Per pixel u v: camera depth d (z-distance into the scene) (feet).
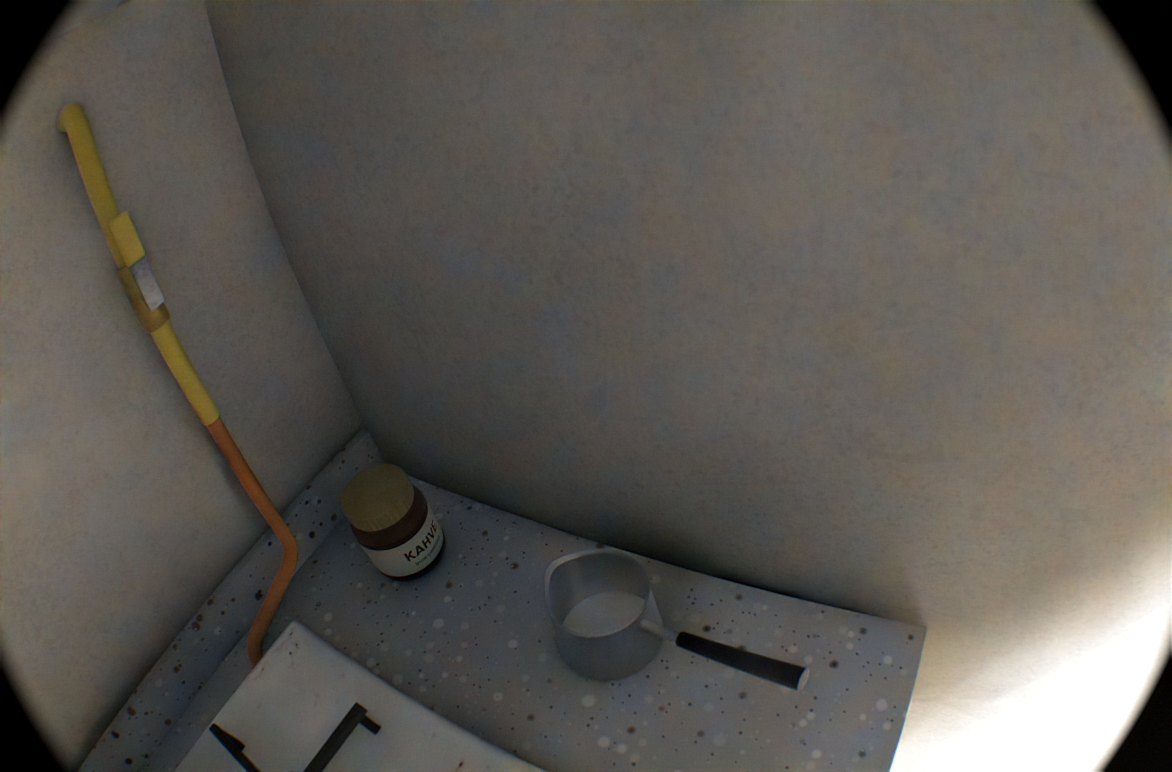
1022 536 1.033
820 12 0.669
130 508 1.339
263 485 1.812
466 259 1.362
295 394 1.891
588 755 1.263
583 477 1.697
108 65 0.972
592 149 1.021
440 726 1.147
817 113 0.781
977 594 1.210
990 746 1.646
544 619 1.615
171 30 1.110
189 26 1.159
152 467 1.407
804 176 0.861
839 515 1.295
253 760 1.070
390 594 1.760
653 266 1.127
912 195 0.780
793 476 1.293
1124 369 0.693
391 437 2.161
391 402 1.985
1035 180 0.638
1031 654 1.226
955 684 1.490
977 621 1.267
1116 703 1.121
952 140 0.686
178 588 1.505
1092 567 0.950
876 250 0.874
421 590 1.759
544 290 1.307
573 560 1.489
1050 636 1.146
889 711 1.163
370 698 1.218
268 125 1.388
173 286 1.394
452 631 1.624
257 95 1.329
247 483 1.544
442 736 1.126
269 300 1.726
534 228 1.207
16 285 0.909
